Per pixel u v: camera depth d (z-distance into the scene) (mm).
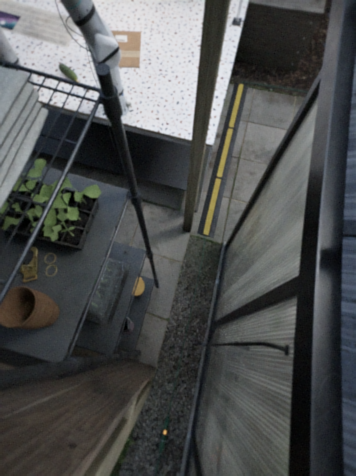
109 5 1907
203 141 1230
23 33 1791
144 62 1725
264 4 2477
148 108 1592
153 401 1787
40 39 1777
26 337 655
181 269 2107
